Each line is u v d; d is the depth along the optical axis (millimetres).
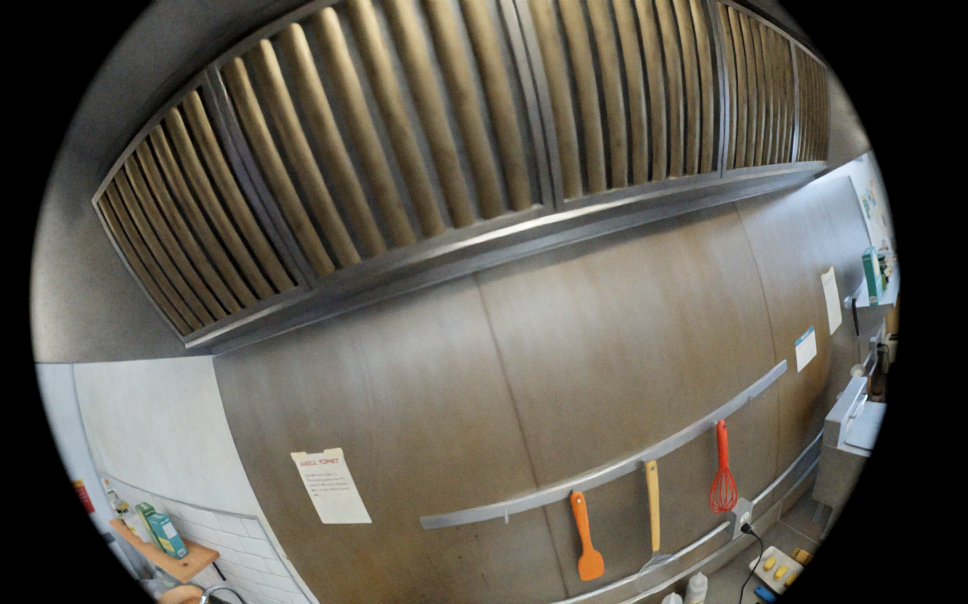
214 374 513
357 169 336
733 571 296
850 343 375
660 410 438
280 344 501
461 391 469
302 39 209
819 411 374
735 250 457
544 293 478
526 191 373
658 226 476
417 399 473
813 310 415
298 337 499
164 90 194
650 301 463
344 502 456
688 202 467
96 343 206
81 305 182
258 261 382
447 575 424
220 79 202
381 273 412
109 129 172
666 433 432
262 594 427
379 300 496
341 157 307
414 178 341
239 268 381
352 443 470
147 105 191
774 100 276
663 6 202
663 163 363
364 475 462
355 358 488
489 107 314
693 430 415
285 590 431
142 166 221
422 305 490
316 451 473
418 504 449
